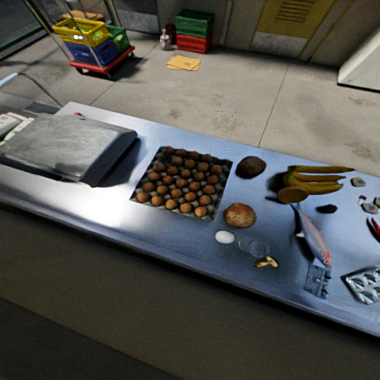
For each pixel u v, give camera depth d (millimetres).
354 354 243
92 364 101
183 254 404
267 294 304
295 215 450
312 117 1785
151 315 181
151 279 277
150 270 318
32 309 138
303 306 297
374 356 257
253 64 2226
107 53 1972
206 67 2186
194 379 122
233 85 2020
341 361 212
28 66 2162
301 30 1986
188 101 1883
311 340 243
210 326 196
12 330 106
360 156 1558
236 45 2353
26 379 84
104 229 405
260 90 1982
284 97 1928
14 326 109
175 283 293
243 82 2049
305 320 317
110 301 182
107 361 106
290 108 1845
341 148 1599
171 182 445
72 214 446
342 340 279
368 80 1868
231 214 400
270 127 1714
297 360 184
